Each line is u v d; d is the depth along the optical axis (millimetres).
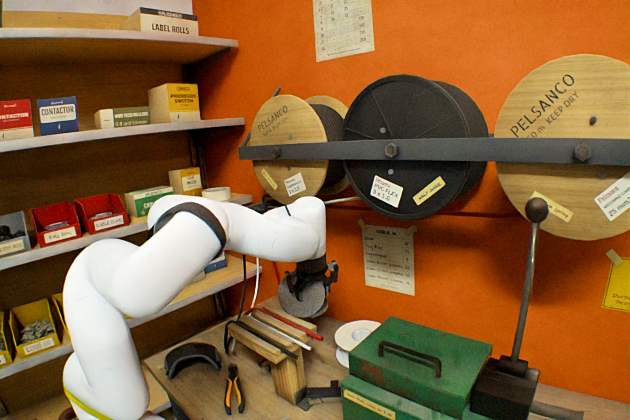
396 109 648
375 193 719
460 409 431
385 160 688
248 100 1240
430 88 589
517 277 710
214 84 1377
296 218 685
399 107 642
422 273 885
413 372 497
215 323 1573
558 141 446
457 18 690
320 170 813
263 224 578
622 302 550
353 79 916
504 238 719
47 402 947
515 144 493
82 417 419
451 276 828
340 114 918
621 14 466
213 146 1465
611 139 392
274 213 697
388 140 651
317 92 1011
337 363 889
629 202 400
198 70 1374
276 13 1060
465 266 797
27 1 889
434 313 879
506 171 528
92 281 390
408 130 639
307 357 927
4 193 899
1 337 743
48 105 821
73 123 877
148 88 1286
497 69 659
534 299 687
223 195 1223
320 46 966
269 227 580
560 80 440
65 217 945
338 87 955
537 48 592
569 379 642
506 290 732
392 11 792
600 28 499
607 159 401
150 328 1338
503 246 723
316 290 877
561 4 537
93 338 362
